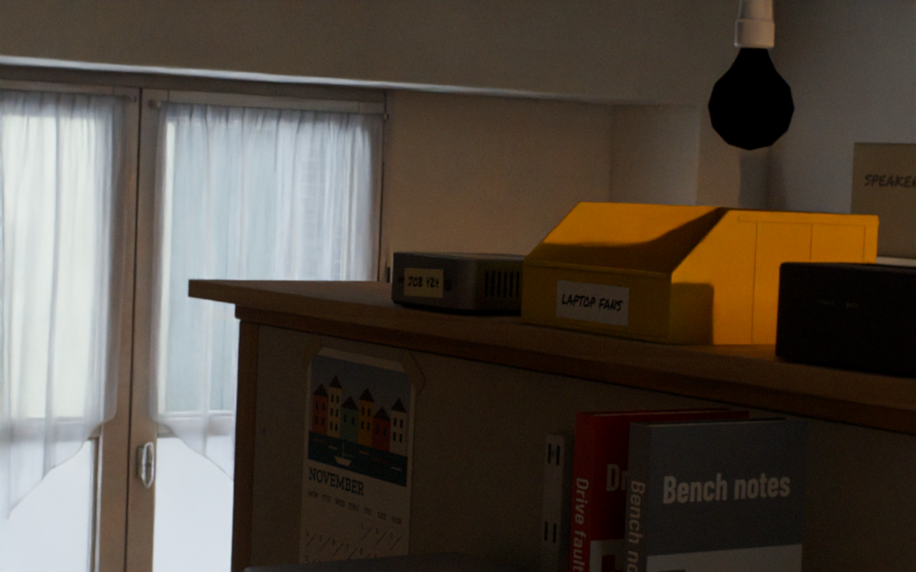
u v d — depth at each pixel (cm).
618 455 148.4
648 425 144.5
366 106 506.2
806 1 521.8
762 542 148.0
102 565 477.7
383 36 470.4
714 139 523.1
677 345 162.0
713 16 520.3
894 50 497.2
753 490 147.2
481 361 191.9
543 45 493.7
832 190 513.9
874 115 502.5
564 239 180.7
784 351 151.5
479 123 526.5
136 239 477.0
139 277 477.7
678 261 187.0
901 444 148.9
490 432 190.1
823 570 155.3
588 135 544.7
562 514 179.4
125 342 476.9
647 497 142.4
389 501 203.8
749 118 239.1
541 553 181.5
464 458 193.5
